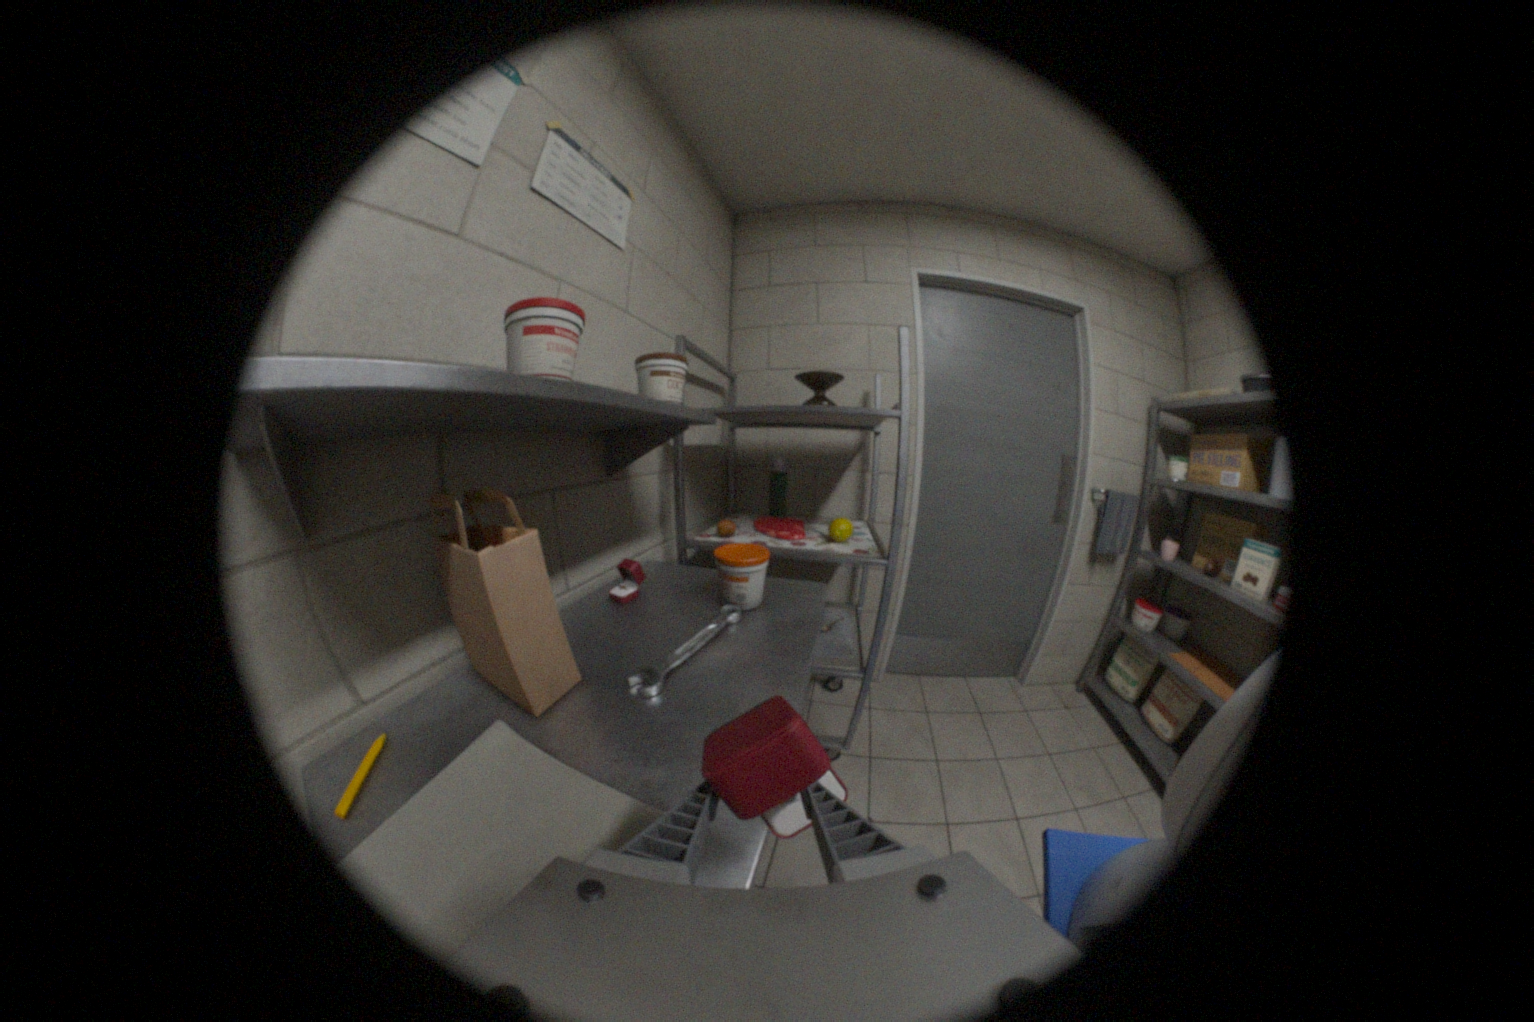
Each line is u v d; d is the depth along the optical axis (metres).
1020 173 0.412
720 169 0.724
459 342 0.266
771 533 0.921
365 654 0.173
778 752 0.100
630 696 0.335
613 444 0.622
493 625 0.237
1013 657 1.254
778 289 1.113
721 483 1.346
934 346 1.060
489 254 0.249
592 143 0.288
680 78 0.281
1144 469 0.739
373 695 0.171
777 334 1.175
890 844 0.057
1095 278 0.592
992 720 1.032
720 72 0.273
